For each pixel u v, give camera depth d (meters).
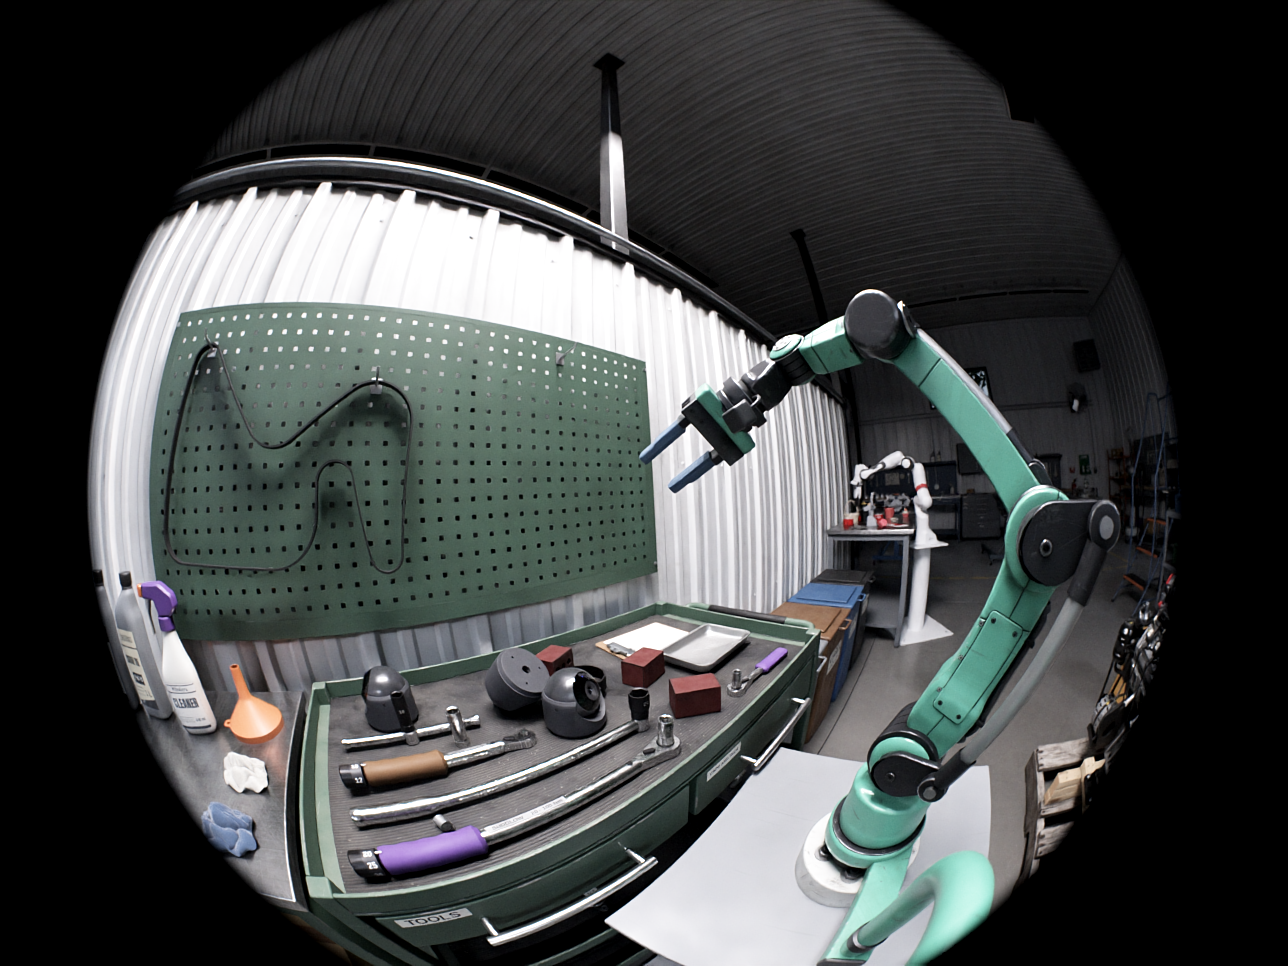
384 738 0.321
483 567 0.680
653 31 0.762
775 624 0.739
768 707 0.479
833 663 1.308
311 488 0.436
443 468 0.630
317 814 0.135
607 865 0.229
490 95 1.239
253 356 0.320
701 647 0.715
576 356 0.869
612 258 1.019
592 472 0.893
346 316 0.464
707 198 2.873
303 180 0.280
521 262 0.792
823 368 0.264
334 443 0.498
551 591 0.791
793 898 0.144
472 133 1.620
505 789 0.298
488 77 1.025
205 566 0.229
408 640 0.575
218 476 0.280
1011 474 0.130
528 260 0.807
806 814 0.274
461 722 0.376
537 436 0.786
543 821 0.240
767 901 0.151
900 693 1.360
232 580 0.291
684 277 1.234
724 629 0.771
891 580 3.445
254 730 0.171
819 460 2.378
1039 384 3.132
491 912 0.126
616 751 0.392
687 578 1.210
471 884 0.131
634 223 3.343
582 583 0.854
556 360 0.824
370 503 0.522
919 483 2.066
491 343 0.704
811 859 0.174
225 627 0.257
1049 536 0.082
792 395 2.069
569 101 1.494
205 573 0.240
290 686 0.363
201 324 0.191
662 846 0.436
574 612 0.856
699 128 1.854
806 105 1.322
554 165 2.285
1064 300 1.719
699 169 2.424
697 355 1.326
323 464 0.436
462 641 0.665
